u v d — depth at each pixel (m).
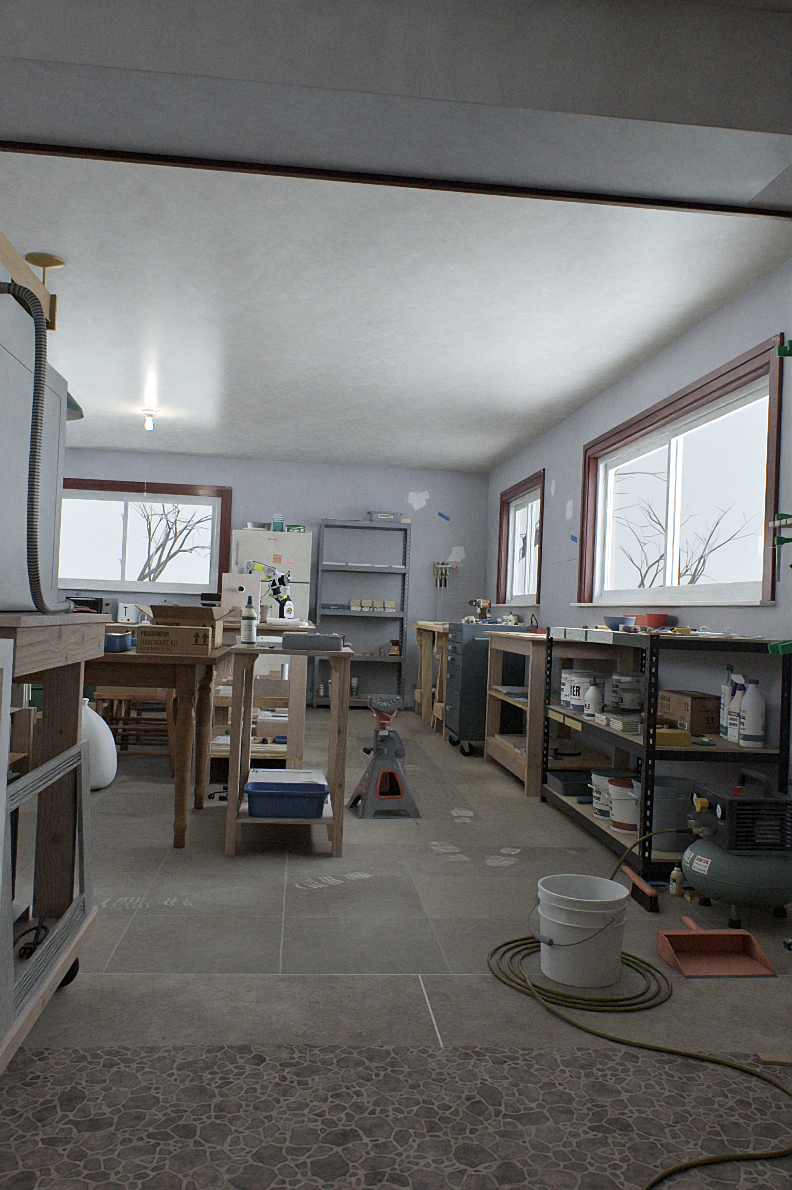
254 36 2.057
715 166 2.350
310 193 3.248
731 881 2.923
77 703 2.281
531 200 3.230
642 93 2.146
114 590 9.007
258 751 4.994
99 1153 1.610
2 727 1.474
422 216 3.398
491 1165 1.623
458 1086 1.889
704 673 4.248
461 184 2.492
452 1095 1.853
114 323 4.874
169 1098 1.797
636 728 3.875
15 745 4.843
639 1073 1.975
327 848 3.724
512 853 3.767
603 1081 1.935
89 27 2.020
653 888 3.124
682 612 4.522
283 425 7.428
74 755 2.220
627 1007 2.290
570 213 3.320
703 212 2.579
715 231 3.421
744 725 3.536
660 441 5.166
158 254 3.878
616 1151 1.682
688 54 2.159
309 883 3.242
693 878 3.031
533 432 7.287
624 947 2.738
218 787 4.869
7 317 1.863
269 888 3.165
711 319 4.338
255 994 2.298
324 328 4.807
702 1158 1.654
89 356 5.560
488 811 4.555
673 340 4.762
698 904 3.188
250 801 3.607
